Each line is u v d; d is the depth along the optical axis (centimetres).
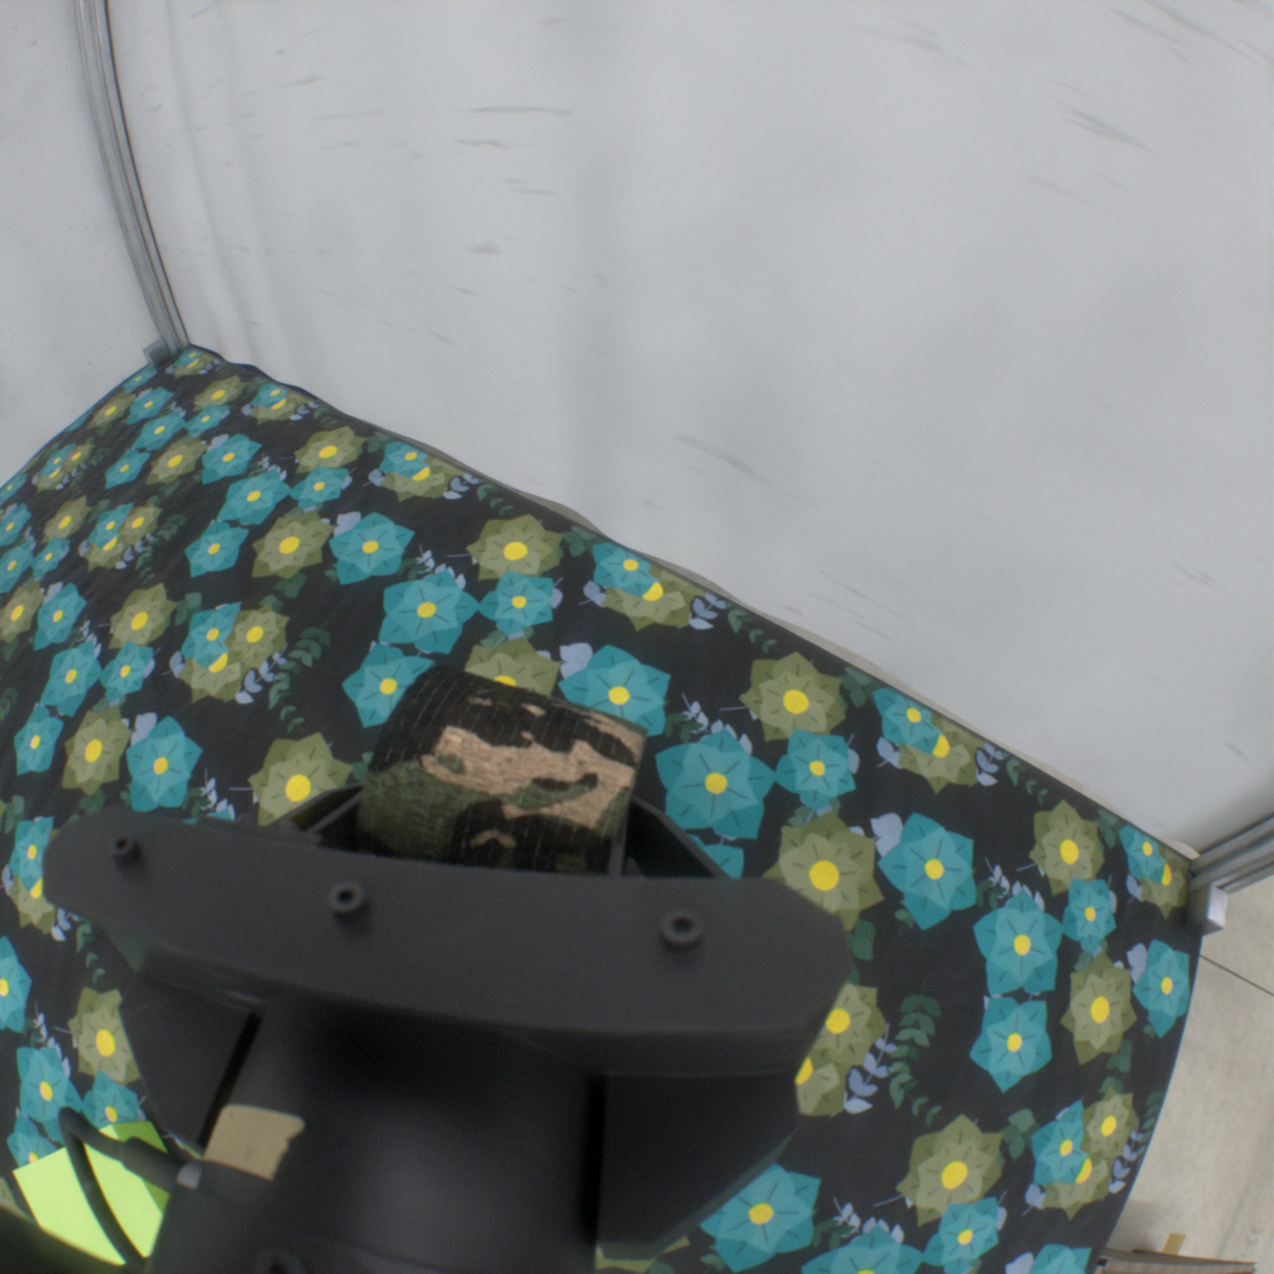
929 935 31.8
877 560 35.8
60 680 35.6
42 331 44.1
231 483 48.5
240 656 38.8
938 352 24.8
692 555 44.5
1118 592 26.6
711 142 22.4
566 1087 6.9
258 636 39.8
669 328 31.4
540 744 11.8
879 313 24.8
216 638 39.4
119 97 33.1
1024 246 18.8
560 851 10.9
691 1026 5.2
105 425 54.0
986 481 27.9
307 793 34.0
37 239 36.8
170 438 52.3
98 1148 5.1
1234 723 25.8
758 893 6.8
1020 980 29.9
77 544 43.5
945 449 28.1
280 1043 6.0
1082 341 20.0
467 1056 6.3
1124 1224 60.6
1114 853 34.7
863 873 33.9
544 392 40.5
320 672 38.7
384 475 49.7
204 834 6.9
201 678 37.4
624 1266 20.4
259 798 33.3
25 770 31.0
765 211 23.9
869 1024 28.8
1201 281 14.5
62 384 50.6
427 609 42.2
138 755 33.5
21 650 36.5
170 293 56.7
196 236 46.1
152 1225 14.3
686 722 38.9
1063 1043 27.3
